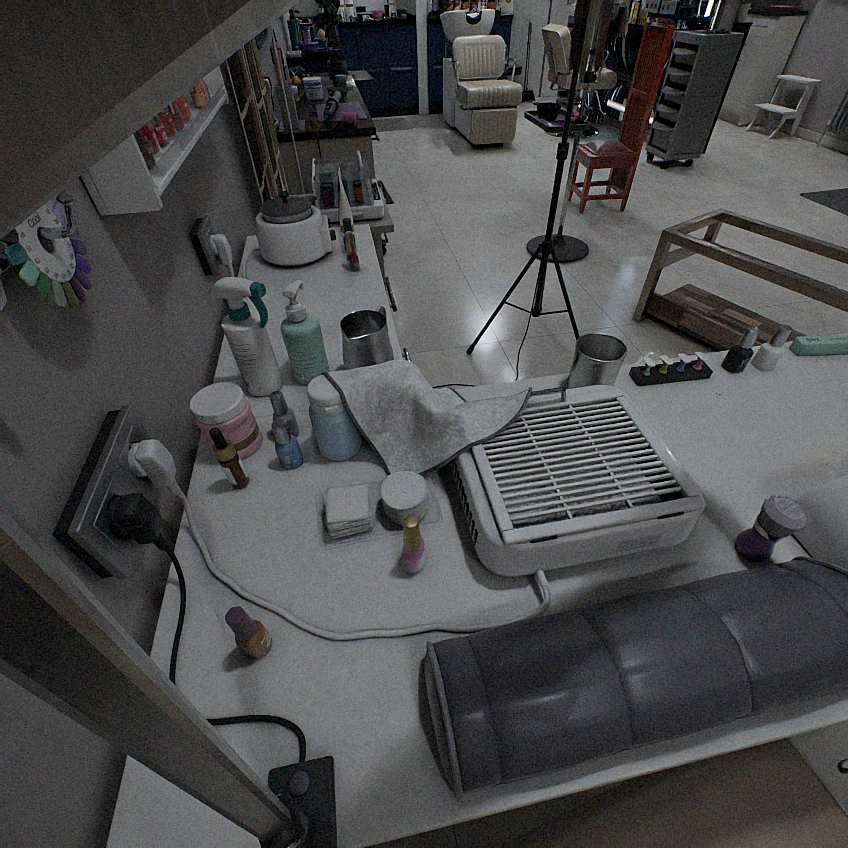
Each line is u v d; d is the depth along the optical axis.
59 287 0.378
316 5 5.169
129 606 0.459
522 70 5.971
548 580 0.502
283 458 0.605
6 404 0.342
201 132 0.722
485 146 4.518
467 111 4.463
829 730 1.026
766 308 2.288
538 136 4.761
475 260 2.742
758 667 0.378
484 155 4.311
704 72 3.400
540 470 0.515
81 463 0.418
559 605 0.482
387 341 0.704
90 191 0.494
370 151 1.924
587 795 0.955
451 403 0.695
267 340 0.686
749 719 0.405
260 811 0.244
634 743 0.366
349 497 0.549
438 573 0.511
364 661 0.447
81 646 0.103
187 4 0.056
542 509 0.513
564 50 4.174
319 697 0.425
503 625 0.428
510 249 2.840
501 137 4.345
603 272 2.597
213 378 0.813
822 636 0.389
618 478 0.505
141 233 0.613
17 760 0.306
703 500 0.477
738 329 2.052
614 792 0.616
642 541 0.486
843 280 2.471
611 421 0.568
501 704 0.355
